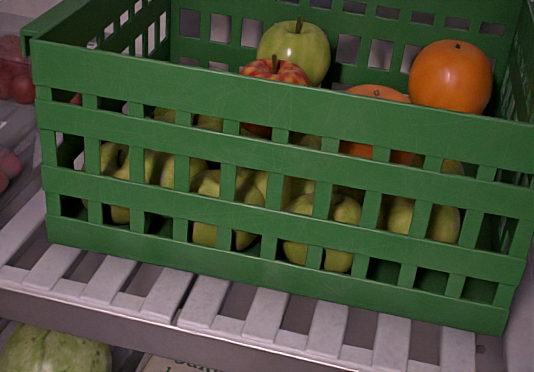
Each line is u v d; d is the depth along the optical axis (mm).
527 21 659
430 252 518
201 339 531
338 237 528
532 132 457
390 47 899
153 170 590
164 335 538
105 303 540
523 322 560
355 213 555
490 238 641
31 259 1223
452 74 632
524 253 503
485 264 513
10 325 1124
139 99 507
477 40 733
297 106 484
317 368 519
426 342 1113
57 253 583
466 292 575
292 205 570
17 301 557
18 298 555
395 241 519
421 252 519
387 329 541
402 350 523
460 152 475
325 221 524
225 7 774
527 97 595
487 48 735
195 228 570
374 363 510
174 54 814
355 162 495
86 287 552
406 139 478
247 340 523
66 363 933
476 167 747
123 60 495
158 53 773
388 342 529
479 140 468
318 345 520
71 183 557
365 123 479
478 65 635
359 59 770
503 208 488
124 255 581
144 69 495
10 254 577
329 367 515
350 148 539
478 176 481
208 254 562
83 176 551
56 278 558
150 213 606
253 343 523
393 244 521
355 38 904
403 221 568
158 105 506
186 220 552
